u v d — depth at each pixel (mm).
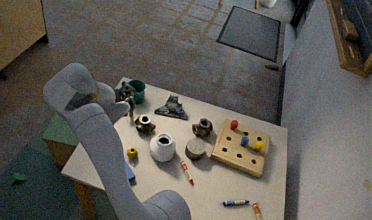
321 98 1254
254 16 3103
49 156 1495
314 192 975
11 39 1739
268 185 1050
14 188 1322
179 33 2578
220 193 994
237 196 996
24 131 1573
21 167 1411
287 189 1269
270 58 2561
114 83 1986
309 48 1759
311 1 2819
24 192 1321
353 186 734
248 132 1177
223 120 1242
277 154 1163
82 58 2111
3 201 1261
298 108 1574
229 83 2211
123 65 2136
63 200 1342
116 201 451
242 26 2881
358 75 941
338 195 798
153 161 1037
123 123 1133
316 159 1071
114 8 2705
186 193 971
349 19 1143
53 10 2517
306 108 1428
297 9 3038
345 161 835
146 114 1187
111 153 470
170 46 2411
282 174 1096
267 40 2780
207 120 1142
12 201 1273
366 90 849
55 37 2236
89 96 564
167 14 2787
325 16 1601
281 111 1950
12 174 1371
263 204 990
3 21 1606
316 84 1393
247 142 1095
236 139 1139
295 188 1176
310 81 1514
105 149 471
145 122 1081
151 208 445
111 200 462
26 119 1634
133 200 437
